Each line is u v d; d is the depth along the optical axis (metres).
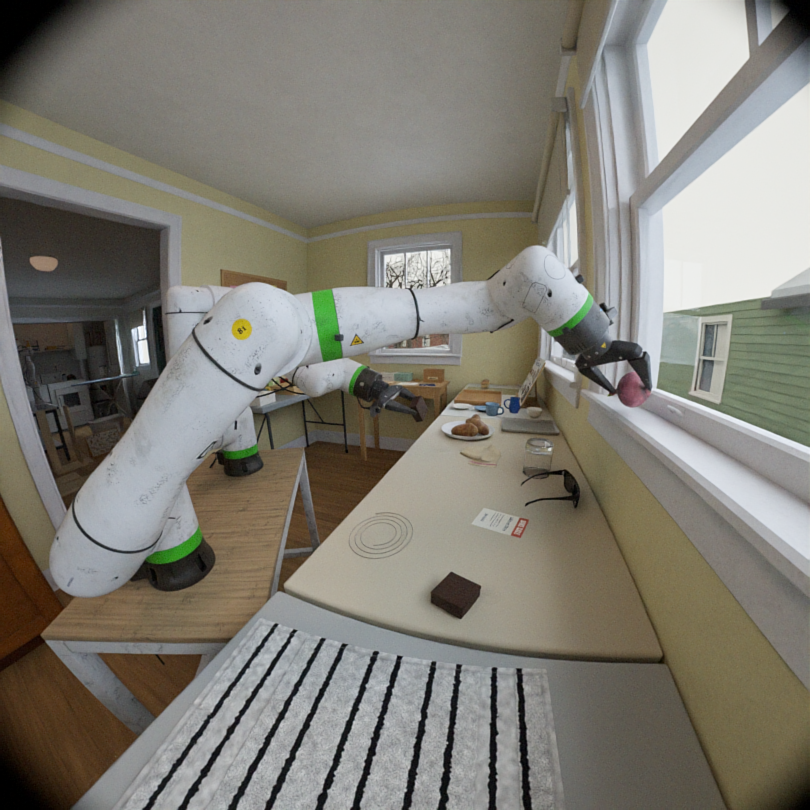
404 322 0.476
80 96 0.599
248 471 0.940
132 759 0.144
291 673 0.273
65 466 2.132
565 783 0.158
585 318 0.418
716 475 0.243
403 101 1.049
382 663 0.301
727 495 0.203
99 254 2.101
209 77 0.726
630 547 0.457
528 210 2.141
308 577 0.451
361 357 2.936
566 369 1.419
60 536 0.213
